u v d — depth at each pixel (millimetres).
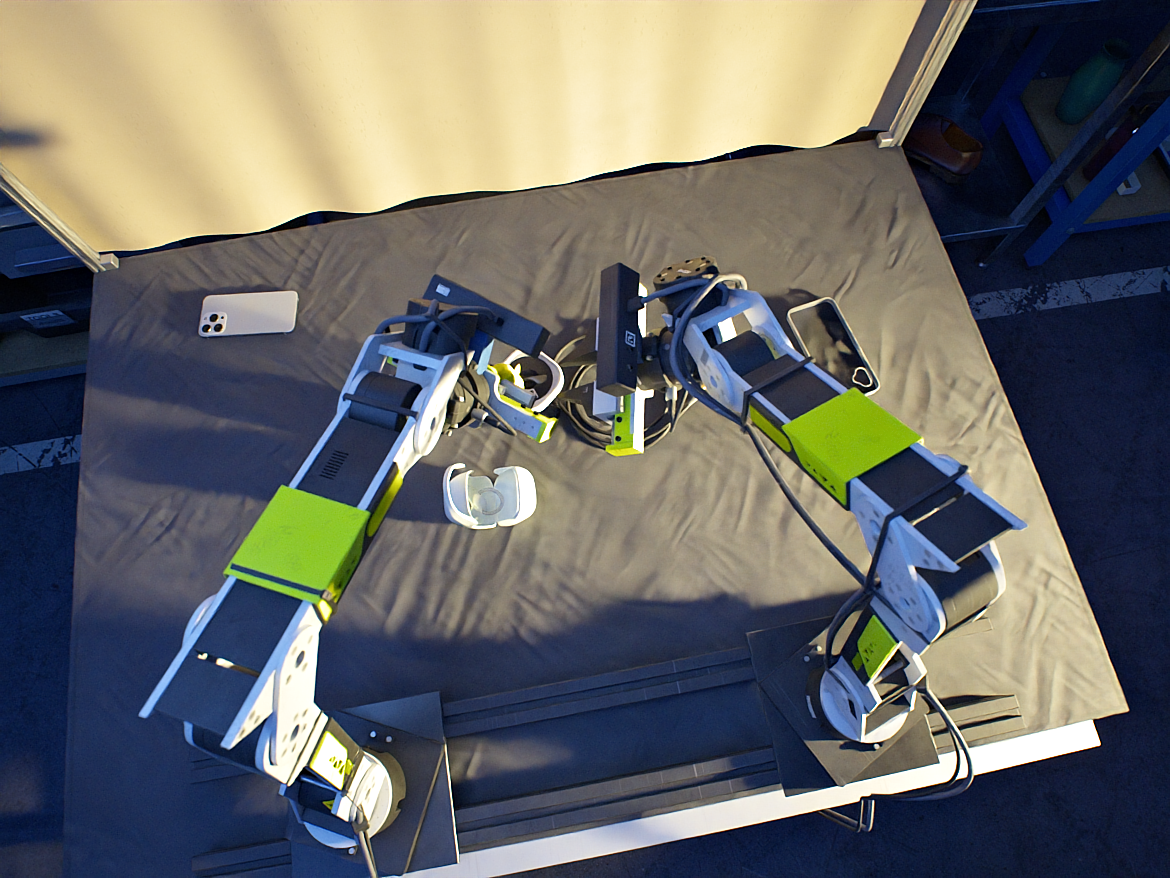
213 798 863
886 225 1139
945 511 474
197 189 1043
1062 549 959
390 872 781
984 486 990
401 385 579
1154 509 1745
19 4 750
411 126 1023
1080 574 1692
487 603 942
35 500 1777
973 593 490
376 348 605
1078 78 1773
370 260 1124
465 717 863
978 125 1907
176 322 1090
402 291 1104
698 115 1091
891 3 953
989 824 1511
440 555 964
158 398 1047
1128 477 1774
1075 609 932
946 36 988
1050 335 1912
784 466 1003
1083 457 1793
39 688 1621
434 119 1016
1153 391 1853
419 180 1128
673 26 942
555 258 1122
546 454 1012
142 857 840
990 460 1003
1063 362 1884
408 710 854
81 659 920
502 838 811
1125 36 2290
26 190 958
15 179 938
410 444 569
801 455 554
